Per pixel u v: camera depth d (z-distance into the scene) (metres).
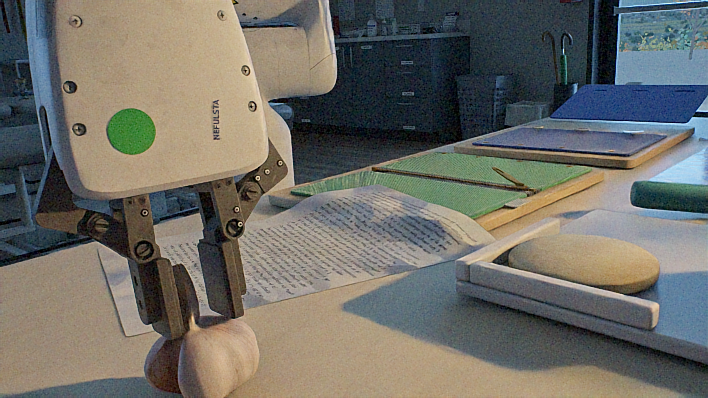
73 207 0.290
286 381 0.343
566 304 0.379
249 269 0.514
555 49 5.023
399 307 0.429
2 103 4.046
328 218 0.621
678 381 0.325
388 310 0.425
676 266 0.438
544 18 5.108
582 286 0.377
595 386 0.324
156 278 0.307
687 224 0.526
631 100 1.123
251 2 0.855
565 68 4.848
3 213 3.833
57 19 0.271
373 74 5.661
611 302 0.359
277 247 0.563
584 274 0.397
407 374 0.344
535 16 5.154
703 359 0.330
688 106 1.048
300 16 0.877
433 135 5.477
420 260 0.512
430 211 0.584
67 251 0.588
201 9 0.303
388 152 5.160
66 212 0.288
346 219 0.608
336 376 0.346
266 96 0.860
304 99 6.324
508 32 5.340
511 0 5.262
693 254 0.458
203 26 0.304
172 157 0.298
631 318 0.352
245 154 0.321
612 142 0.883
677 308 0.374
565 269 0.407
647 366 0.340
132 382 0.351
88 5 0.276
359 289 0.463
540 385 0.327
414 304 0.432
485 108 5.224
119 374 0.361
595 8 4.839
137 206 0.298
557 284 0.382
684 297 0.389
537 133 0.991
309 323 0.412
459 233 0.539
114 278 0.509
